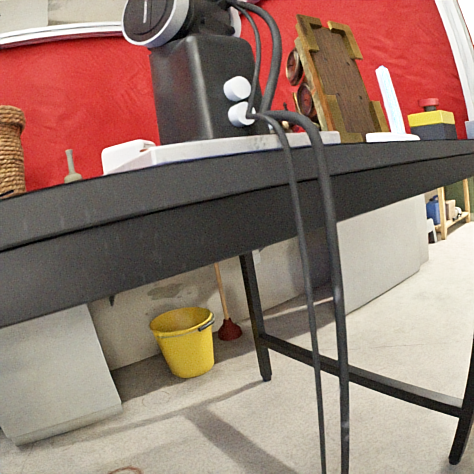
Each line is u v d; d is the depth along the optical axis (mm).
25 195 131
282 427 1048
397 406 1004
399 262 2066
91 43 941
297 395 1218
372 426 944
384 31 658
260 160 201
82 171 968
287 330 1799
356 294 1848
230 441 1016
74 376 1094
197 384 1411
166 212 181
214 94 222
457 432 650
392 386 823
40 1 911
